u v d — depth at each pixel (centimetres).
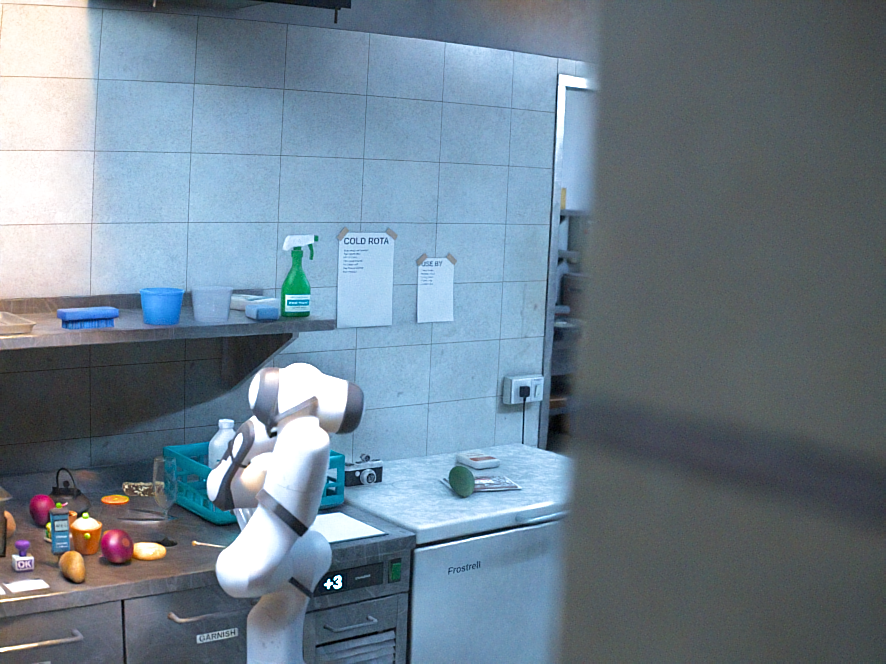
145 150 327.2
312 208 364.7
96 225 321.3
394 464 375.9
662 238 46.2
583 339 49.8
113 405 332.2
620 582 48.8
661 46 45.5
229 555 221.9
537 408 435.9
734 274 43.5
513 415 428.9
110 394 331.1
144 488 326.8
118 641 258.9
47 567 262.4
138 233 329.8
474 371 414.5
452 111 392.8
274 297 360.8
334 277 373.4
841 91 39.3
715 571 44.8
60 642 244.5
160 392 341.1
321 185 365.5
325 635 296.0
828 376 40.5
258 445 242.2
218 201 344.3
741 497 43.7
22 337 271.8
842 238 39.7
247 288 354.5
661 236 46.2
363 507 328.6
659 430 46.8
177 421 345.9
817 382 40.9
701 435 45.1
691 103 44.6
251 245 353.3
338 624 298.1
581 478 50.3
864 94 38.6
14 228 306.1
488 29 397.3
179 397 345.2
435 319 399.8
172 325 300.5
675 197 45.5
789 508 42.0
